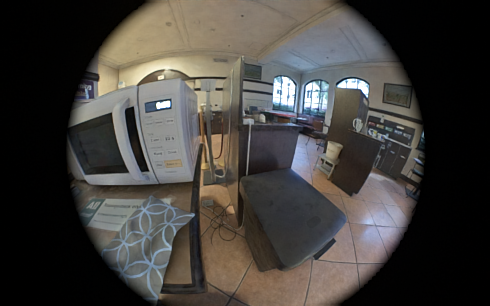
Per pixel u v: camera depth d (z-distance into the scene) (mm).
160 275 58
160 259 78
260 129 482
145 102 146
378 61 948
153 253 81
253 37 1991
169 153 205
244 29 1643
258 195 377
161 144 192
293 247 189
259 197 368
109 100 102
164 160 207
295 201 342
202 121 1405
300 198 354
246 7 915
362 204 795
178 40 1697
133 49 1215
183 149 215
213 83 908
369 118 1856
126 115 139
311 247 178
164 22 881
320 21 802
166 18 798
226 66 3221
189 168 240
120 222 102
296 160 2004
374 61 1054
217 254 536
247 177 481
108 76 1250
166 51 2036
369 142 733
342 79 2456
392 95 984
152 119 165
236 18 1236
